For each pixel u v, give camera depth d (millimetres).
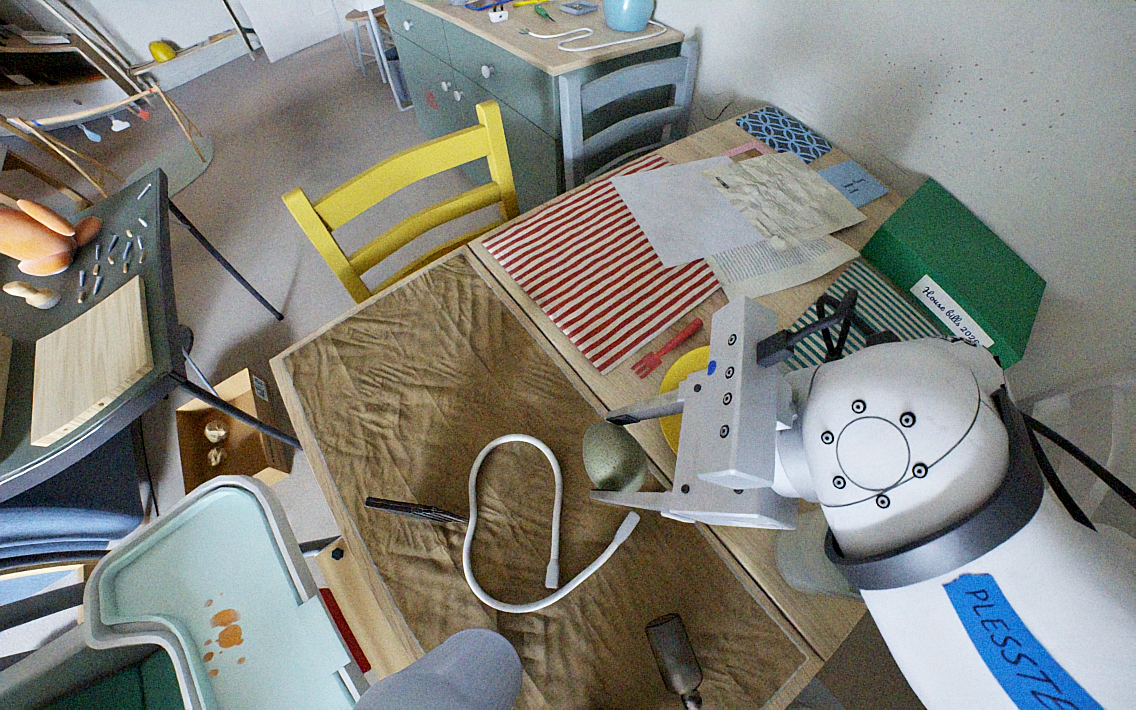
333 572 735
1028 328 482
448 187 1760
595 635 378
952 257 541
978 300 502
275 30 2433
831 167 738
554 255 604
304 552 727
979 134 526
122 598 353
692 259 602
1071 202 465
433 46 1185
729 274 589
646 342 534
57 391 485
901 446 109
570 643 375
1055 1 397
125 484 965
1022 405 557
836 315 139
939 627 93
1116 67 392
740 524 237
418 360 520
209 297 1473
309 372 509
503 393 500
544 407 493
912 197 607
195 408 1175
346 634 383
